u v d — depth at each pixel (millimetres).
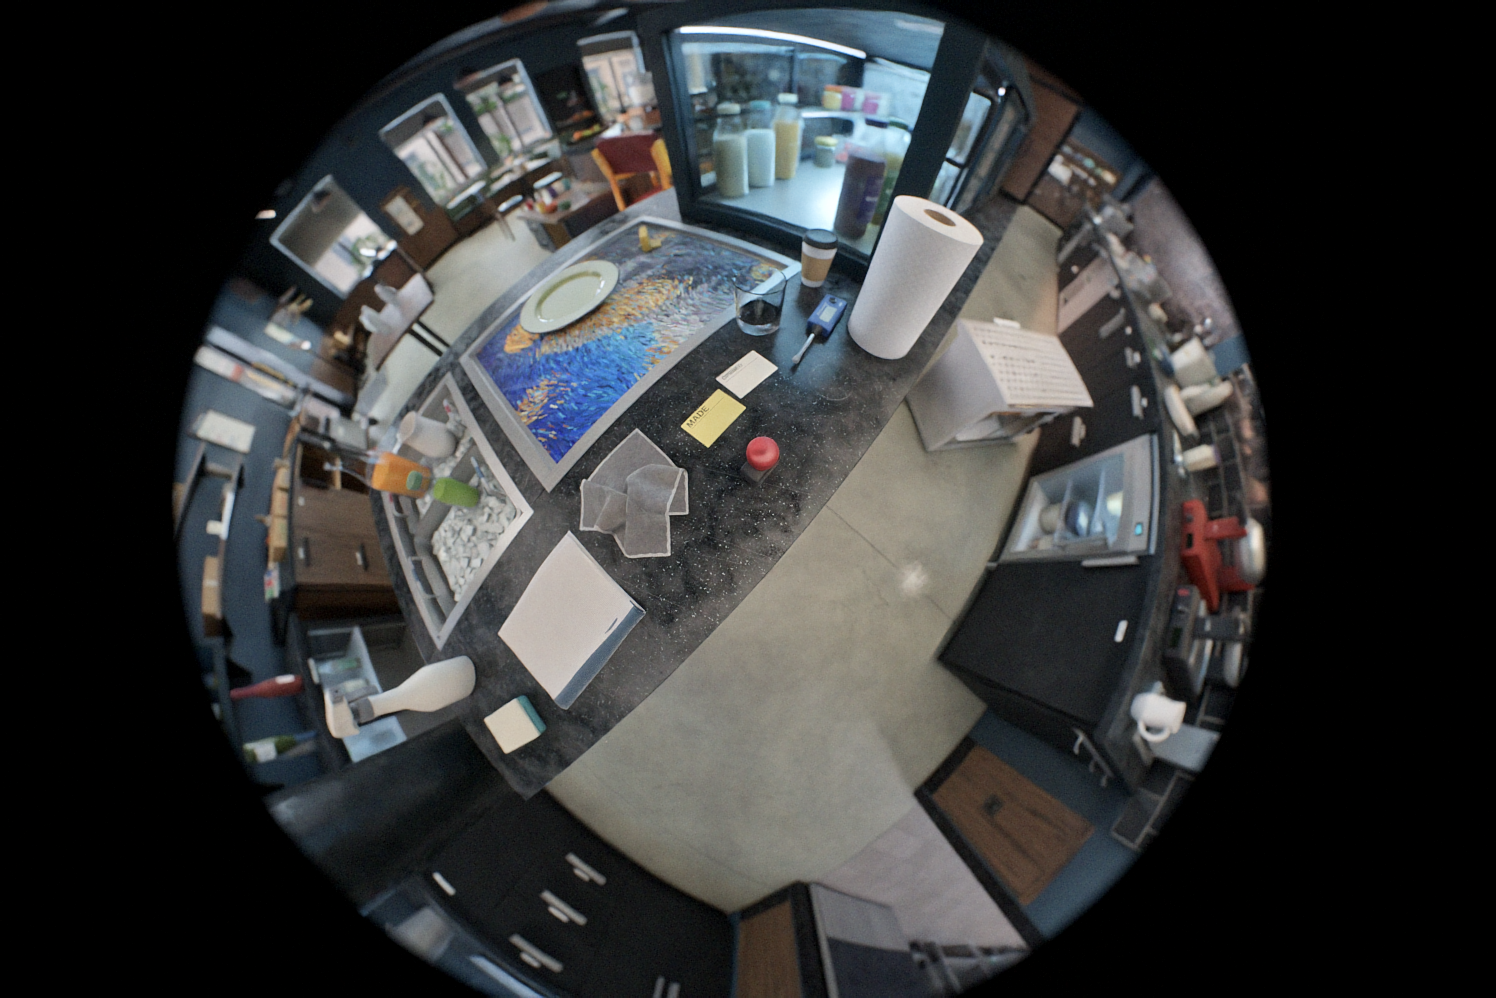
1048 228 2019
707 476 373
